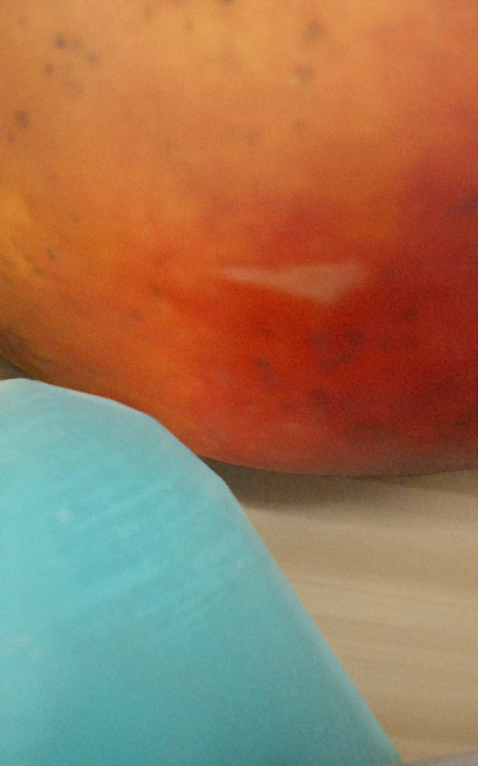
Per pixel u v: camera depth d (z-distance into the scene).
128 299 0.147
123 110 0.136
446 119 0.131
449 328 0.142
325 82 0.131
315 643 0.053
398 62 0.129
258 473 0.208
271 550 0.200
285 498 0.206
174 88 0.134
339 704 0.051
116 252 0.143
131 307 0.147
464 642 0.199
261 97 0.132
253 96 0.132
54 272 0.149
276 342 0.145
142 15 0.133
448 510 0.213
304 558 0.201
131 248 0.142
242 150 0.134
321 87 0.131
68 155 0.140
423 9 0.128
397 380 0.147
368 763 0.052
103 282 0.146
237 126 0.133
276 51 0.131
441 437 0.155
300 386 0.149
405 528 0.209
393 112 0.131
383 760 0.053
